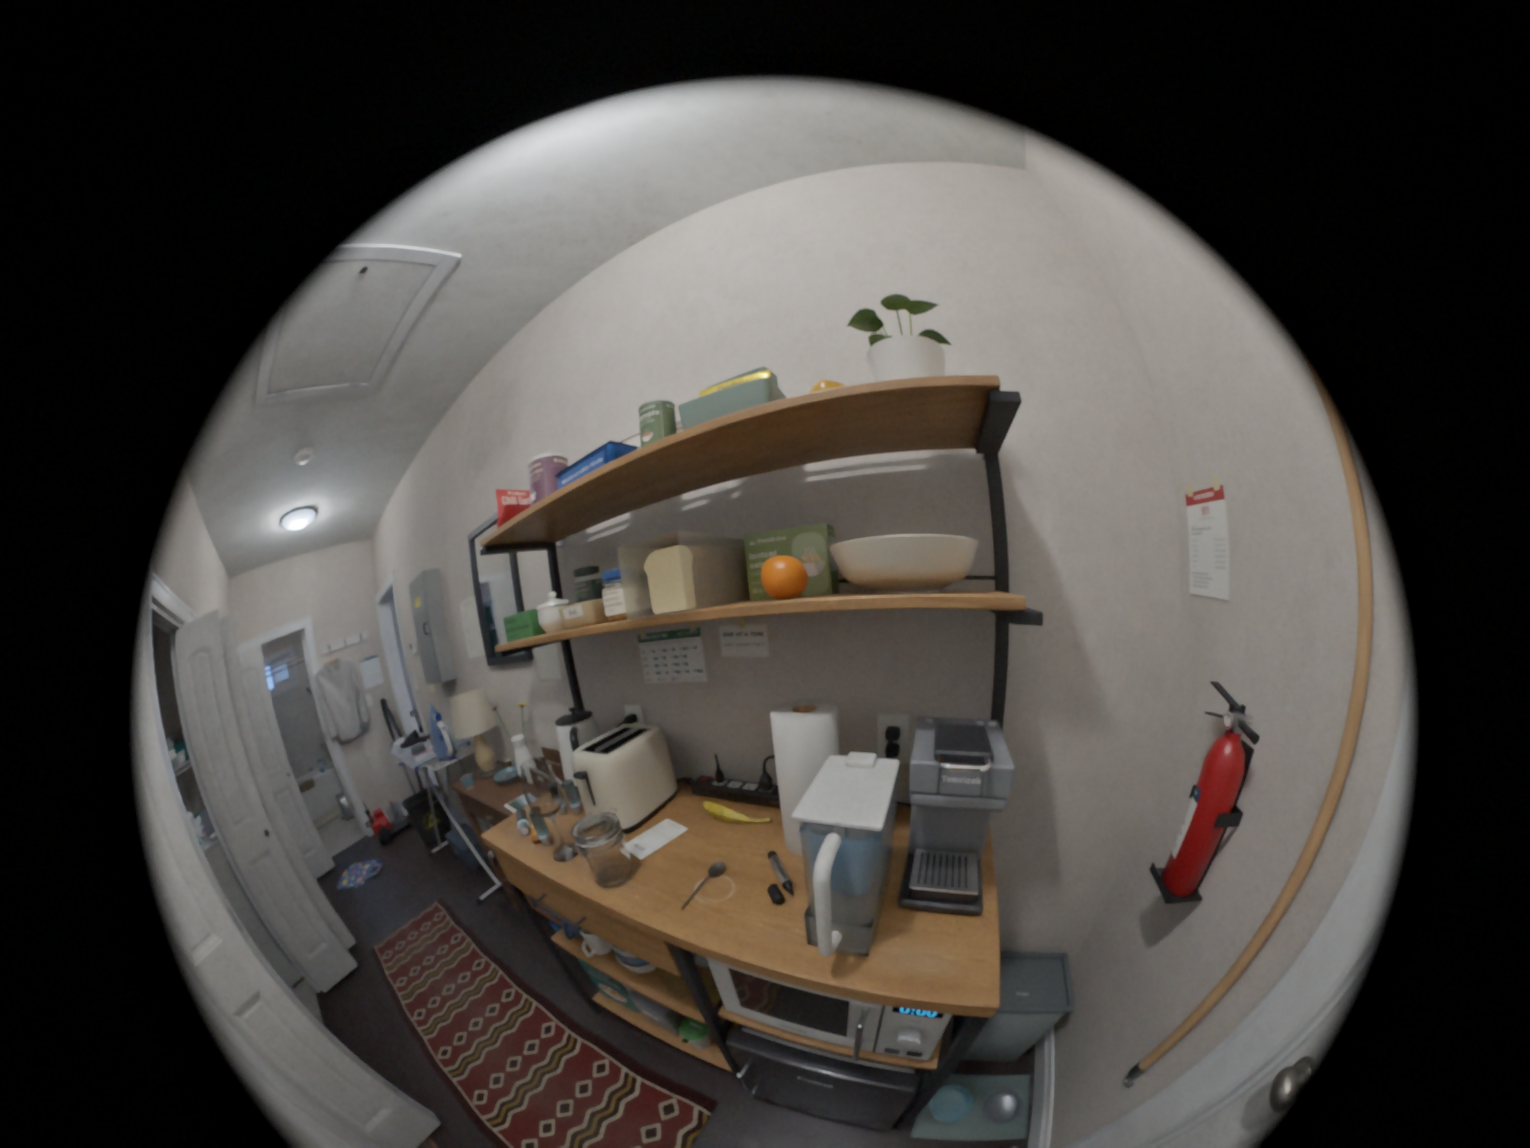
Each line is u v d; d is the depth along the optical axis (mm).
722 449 537
